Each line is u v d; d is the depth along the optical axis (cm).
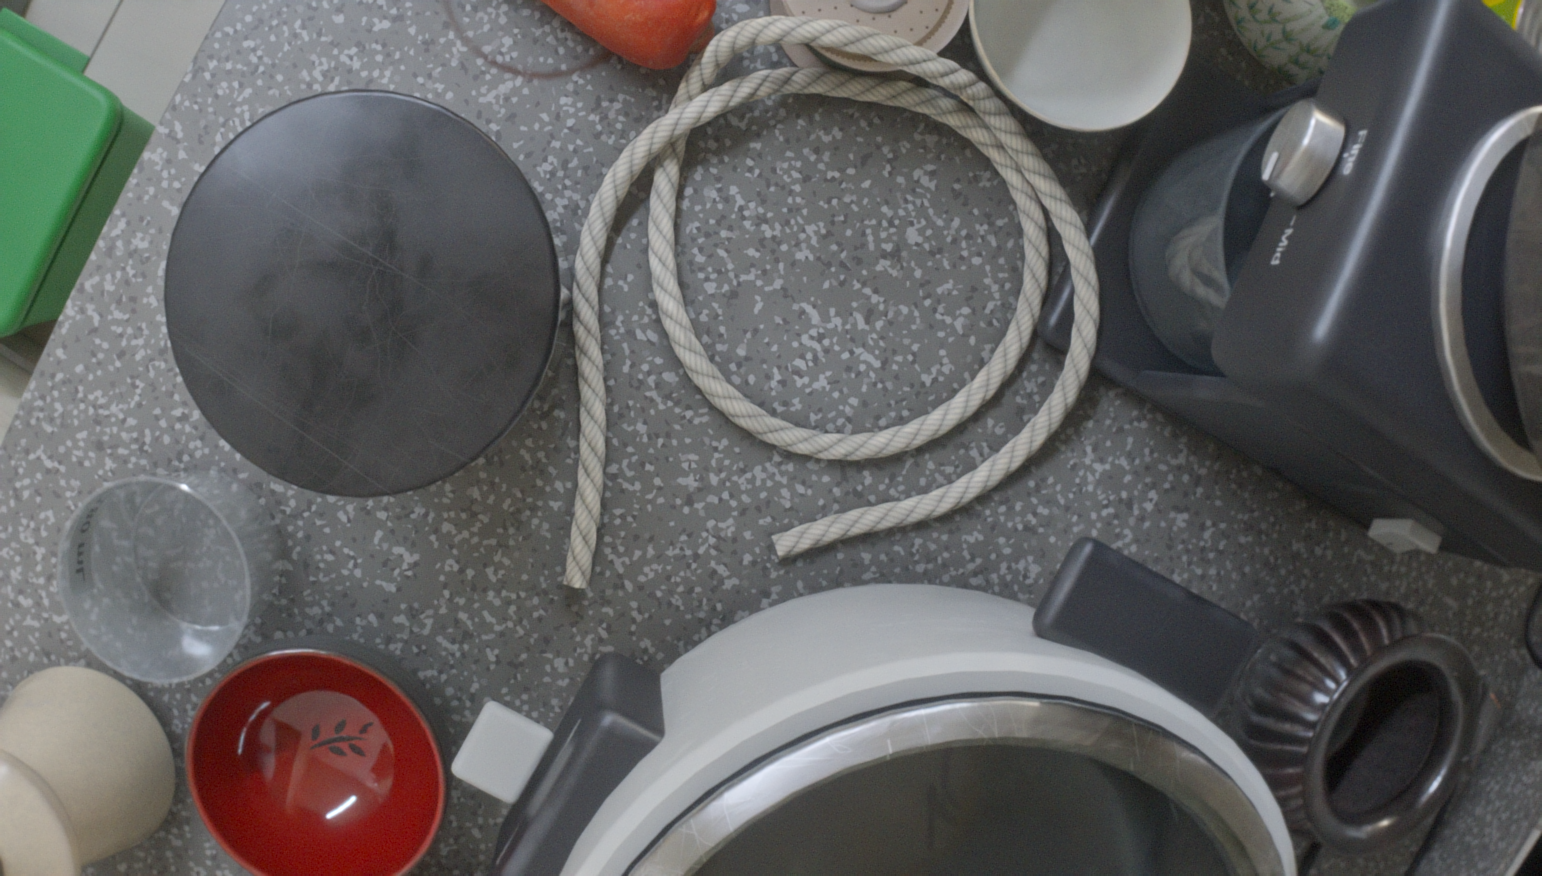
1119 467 52.9
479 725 45.3
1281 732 45.7
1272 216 38.5
